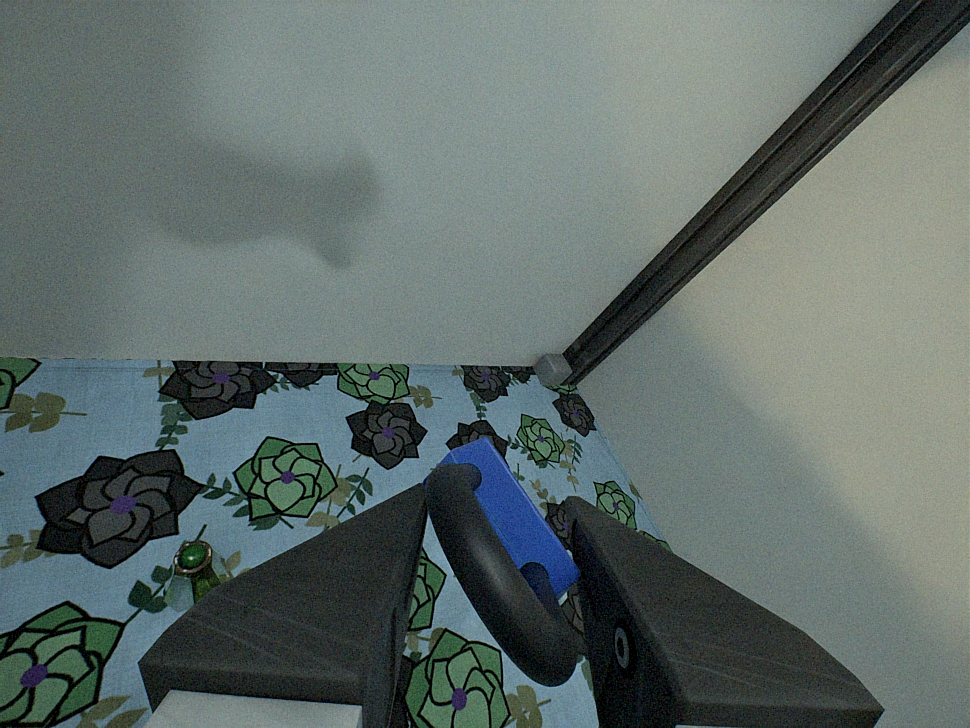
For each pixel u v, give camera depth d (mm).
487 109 246
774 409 391
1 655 181
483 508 83
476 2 198
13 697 176
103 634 203
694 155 347
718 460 434
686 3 237
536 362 573
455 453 88
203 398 308
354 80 207
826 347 357
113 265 237
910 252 313
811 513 365
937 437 299
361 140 233
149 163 202
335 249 288
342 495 316
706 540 443
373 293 339
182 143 200
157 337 291
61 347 267
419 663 269
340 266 303
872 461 330
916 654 305
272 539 272
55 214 203
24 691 178
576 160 304
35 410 248
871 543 330
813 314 366
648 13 234
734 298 423
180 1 160
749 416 409
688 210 411
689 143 333
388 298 351
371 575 59
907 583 311
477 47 216
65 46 157
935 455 300
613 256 428
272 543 270
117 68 168
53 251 217
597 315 525
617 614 62
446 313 400
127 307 262
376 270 319
